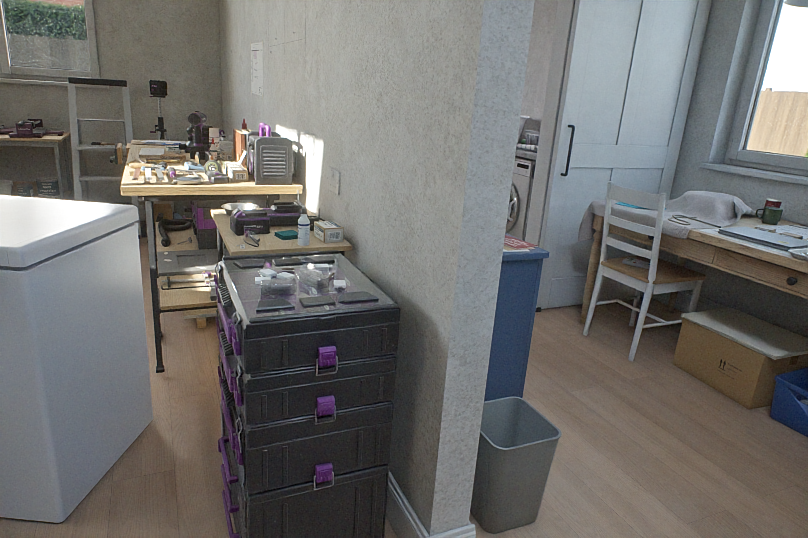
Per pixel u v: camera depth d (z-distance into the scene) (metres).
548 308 3.593
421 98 1.359
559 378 2.687
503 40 1.126
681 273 2.948
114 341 1.818
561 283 3.543
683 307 3.694
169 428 2.100
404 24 1.420
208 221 3.251
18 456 1.552
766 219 2.871
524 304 1.818
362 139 1.758
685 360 2.839
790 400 2.371
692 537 1.738
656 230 2.712
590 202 3.446
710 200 2.946
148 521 1.655
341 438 1.375
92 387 1.714
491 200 1.234
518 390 1.929
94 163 4.780
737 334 2.623
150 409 2.108
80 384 1.651
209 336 2.875
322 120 2.152
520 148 4.415
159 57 4.734
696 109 3.530
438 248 1.329
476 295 1.299
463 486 1.478
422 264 1.416
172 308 2.478
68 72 4.600
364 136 1.740
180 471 1.874
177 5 4.670
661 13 3.222
